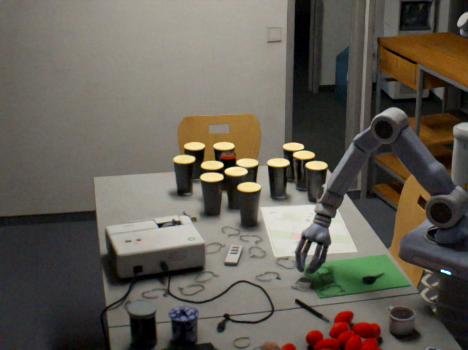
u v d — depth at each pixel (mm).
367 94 5228
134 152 4915
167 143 4959
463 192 2810
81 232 4793
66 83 4690
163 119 4912
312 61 7388
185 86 4897
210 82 4934
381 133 2794
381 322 2729
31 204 4816
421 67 4835
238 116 4326
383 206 5332
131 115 4850
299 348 2571
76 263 4455
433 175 2755
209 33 4853
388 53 5136
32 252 4531
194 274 2962
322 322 2715
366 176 5382
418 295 2898
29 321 3897
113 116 4820
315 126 6647
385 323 2725
